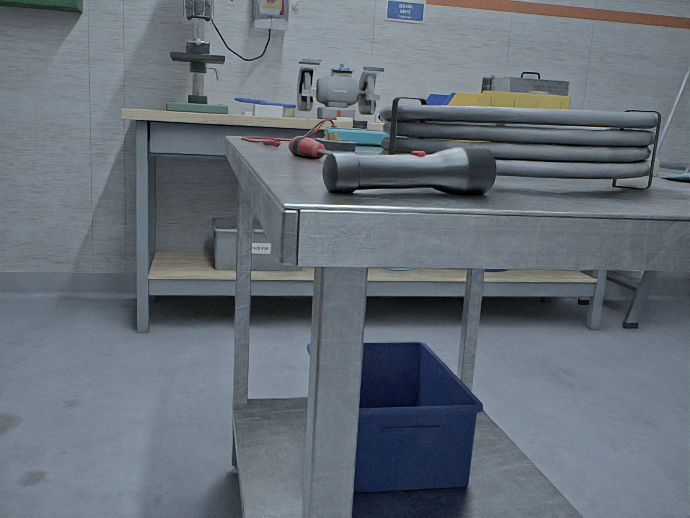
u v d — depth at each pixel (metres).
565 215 0.523
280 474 1.405
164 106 3.193
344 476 0.548
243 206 1.622
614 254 0.538
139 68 3.136
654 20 3.573
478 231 0.512
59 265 3.256
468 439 1.371
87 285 3.298
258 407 1.716
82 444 1.891
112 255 3.294
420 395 1.709
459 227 0.508
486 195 0.610
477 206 0.526
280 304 3.379
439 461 1.370
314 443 0.537
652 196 0.694
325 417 0.533
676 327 3.379
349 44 3.297
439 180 0.590
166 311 3.156
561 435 2.118
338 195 0.545
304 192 0.552
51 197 3.182
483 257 0.517
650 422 2.251
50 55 3.052
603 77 3.588
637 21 3.556
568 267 0.533
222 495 1.681
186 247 3.355
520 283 3.137
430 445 1.357
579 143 0.695
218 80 3.215
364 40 3.306
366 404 1.725
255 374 2.465
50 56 3.053
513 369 2.666
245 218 1.629
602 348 2.987
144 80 3.151
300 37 3.245
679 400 2.452
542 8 3.443
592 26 3.516
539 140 0.691
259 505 1.291
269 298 3.471
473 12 3.380
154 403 2.177
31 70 3.050
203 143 2.716
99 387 2.274
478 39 3.414
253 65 3.231
